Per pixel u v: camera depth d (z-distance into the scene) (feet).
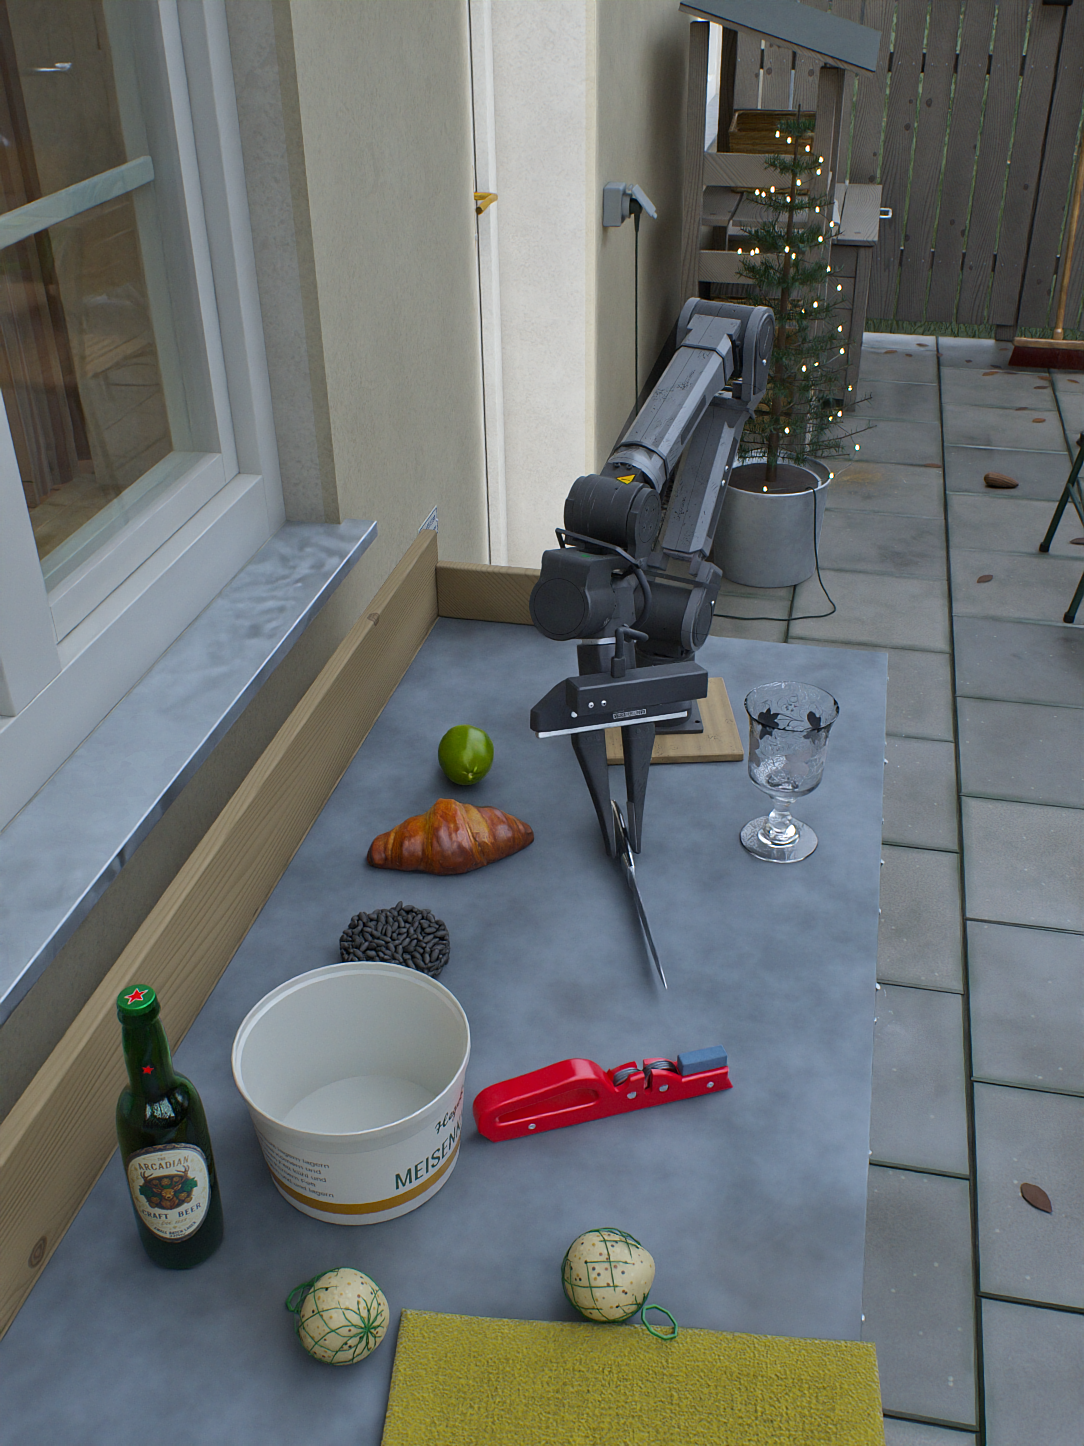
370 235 5.455
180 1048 3.599
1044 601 11.640
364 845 4.321
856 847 4.271
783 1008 3.688
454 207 6.506
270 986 3.791
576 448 10.765
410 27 5.632
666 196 13.063
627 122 10.659
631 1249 2.862
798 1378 2.756
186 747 4.146
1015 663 10.777
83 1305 2.957
